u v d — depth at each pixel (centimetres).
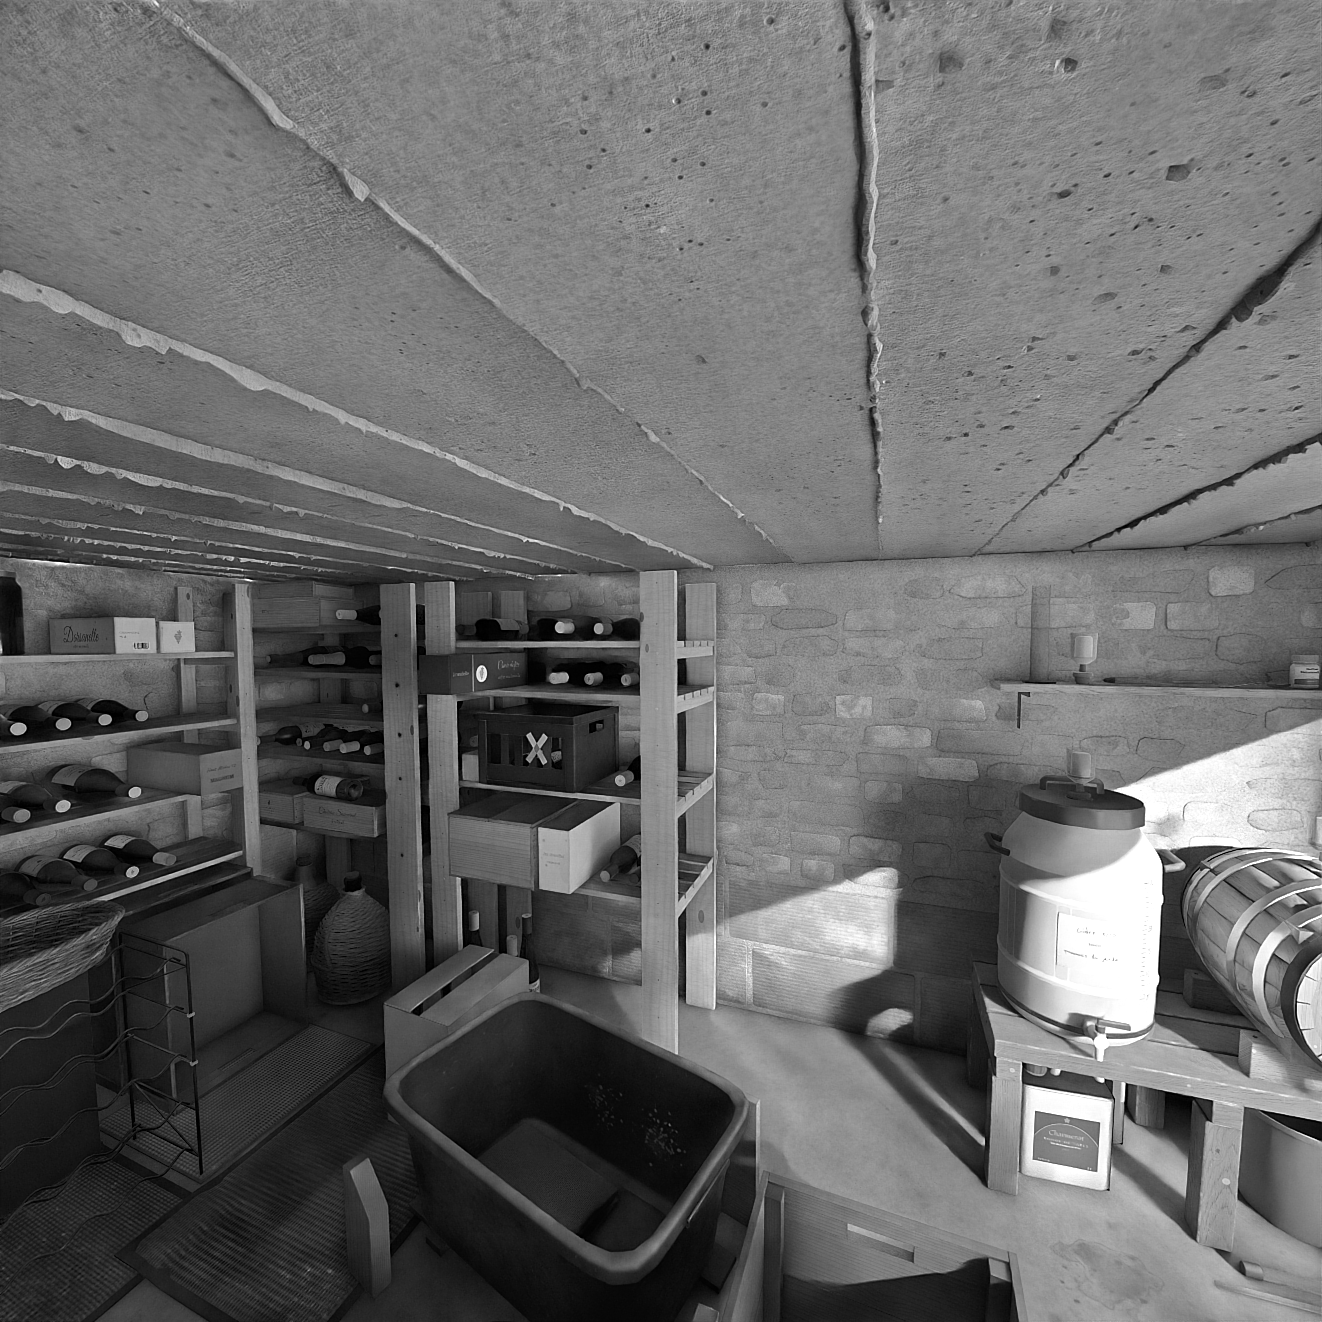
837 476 83.5
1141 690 138.9
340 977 194.8
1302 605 139.2
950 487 89.0
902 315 41.3
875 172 28.5
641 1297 88.8
